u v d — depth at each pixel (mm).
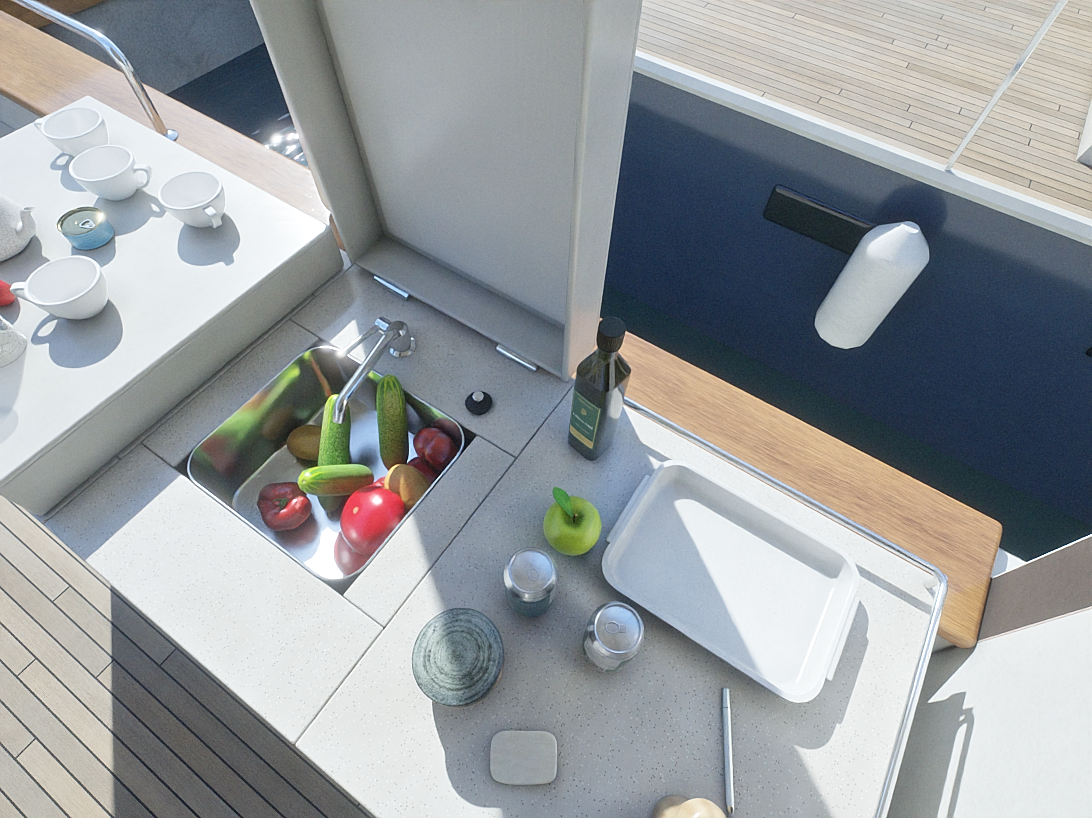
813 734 732
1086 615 723
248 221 1039
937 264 2280
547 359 996
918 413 2951
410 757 702
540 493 891
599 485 902
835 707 749
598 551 846
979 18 2721
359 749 704
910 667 779
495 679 676
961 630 904
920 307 2448
